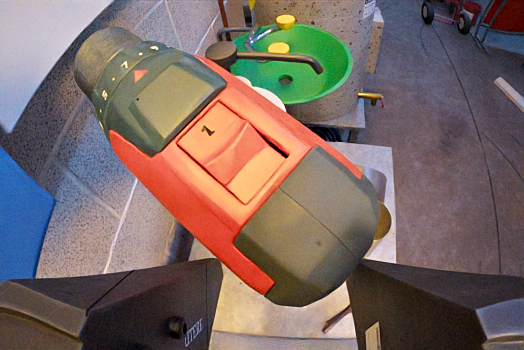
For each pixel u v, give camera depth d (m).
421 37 2.183
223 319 0.487
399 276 0.064
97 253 0.415
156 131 0.086
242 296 0.505
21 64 0.115
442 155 1.562
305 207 0.080
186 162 0.085
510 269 1.140
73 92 0.327
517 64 1.976
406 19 2.354
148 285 0.056
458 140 1.601
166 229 0.657
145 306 0.051
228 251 0.087
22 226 0.134
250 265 0.084
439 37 2.189
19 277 0.126
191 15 0.636
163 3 0.501
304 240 0.078
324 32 0.643
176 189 0.089
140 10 0.433
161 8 0.500
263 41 0.688
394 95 1.833
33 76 0.128
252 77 0.665
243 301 0.500
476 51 2.085
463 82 1.862
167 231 0.663
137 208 0.531
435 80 1.884
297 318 0.475
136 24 0.439
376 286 0.076
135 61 0.102
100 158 0.410
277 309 0.487
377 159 0.613
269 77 0.669
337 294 0.487
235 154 0.086
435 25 2.307
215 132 0.088
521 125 1.604
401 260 1.305
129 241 0.509
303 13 0.771
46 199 0.159
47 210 0.160
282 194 0.081
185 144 0.088
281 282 0.081
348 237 0.080
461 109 1.725
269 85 0.653
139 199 0.536
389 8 2.476
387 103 1.802
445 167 1.520
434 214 1.393
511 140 1.549
